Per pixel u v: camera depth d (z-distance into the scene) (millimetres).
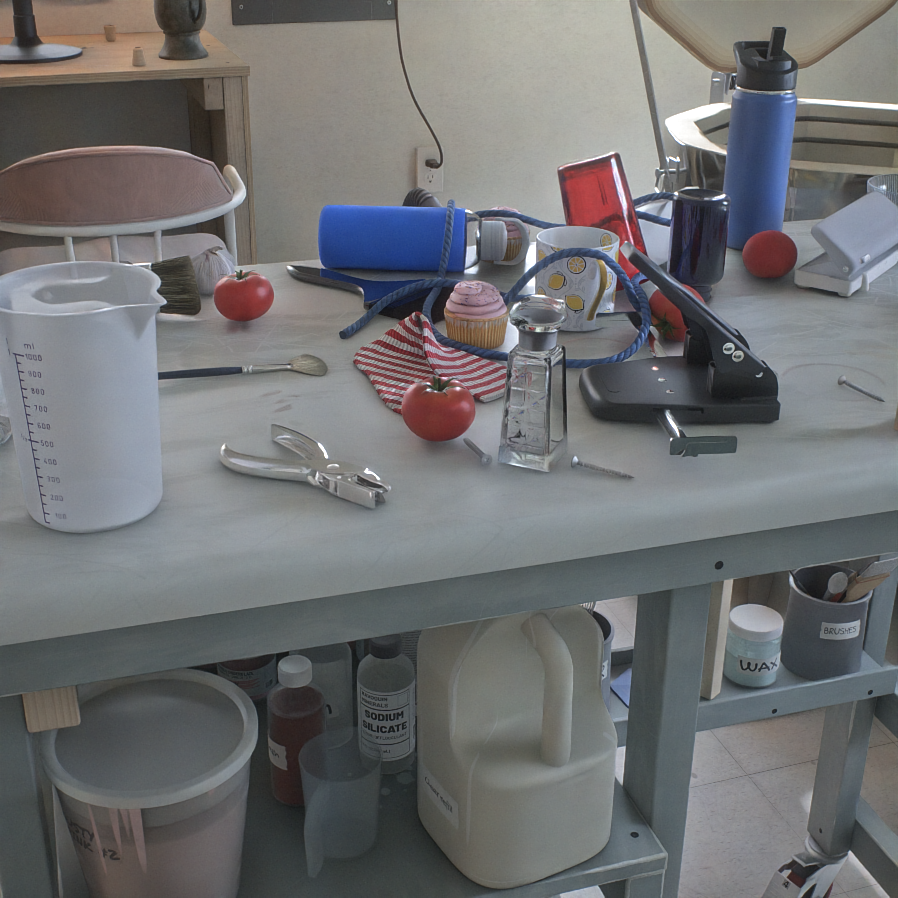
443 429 1037
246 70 2595
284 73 3164
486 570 947
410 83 3270
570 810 1120
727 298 1398
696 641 1133
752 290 1423
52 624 862
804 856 1988
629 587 1039
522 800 1088
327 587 913
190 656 946
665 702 1151
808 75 3607
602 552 971
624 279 1263
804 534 1070
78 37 2938
